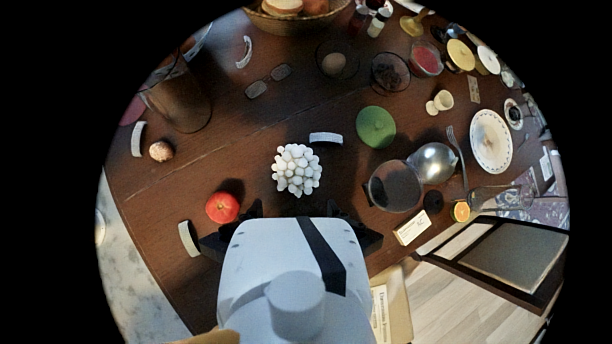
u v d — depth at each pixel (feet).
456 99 1.807
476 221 3.227
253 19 1.216
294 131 1.479
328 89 1.517
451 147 1.815
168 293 1.334
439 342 5.034
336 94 1.534
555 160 4.205
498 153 1.951
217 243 0.546
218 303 0.333
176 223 1.325
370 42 1.573
